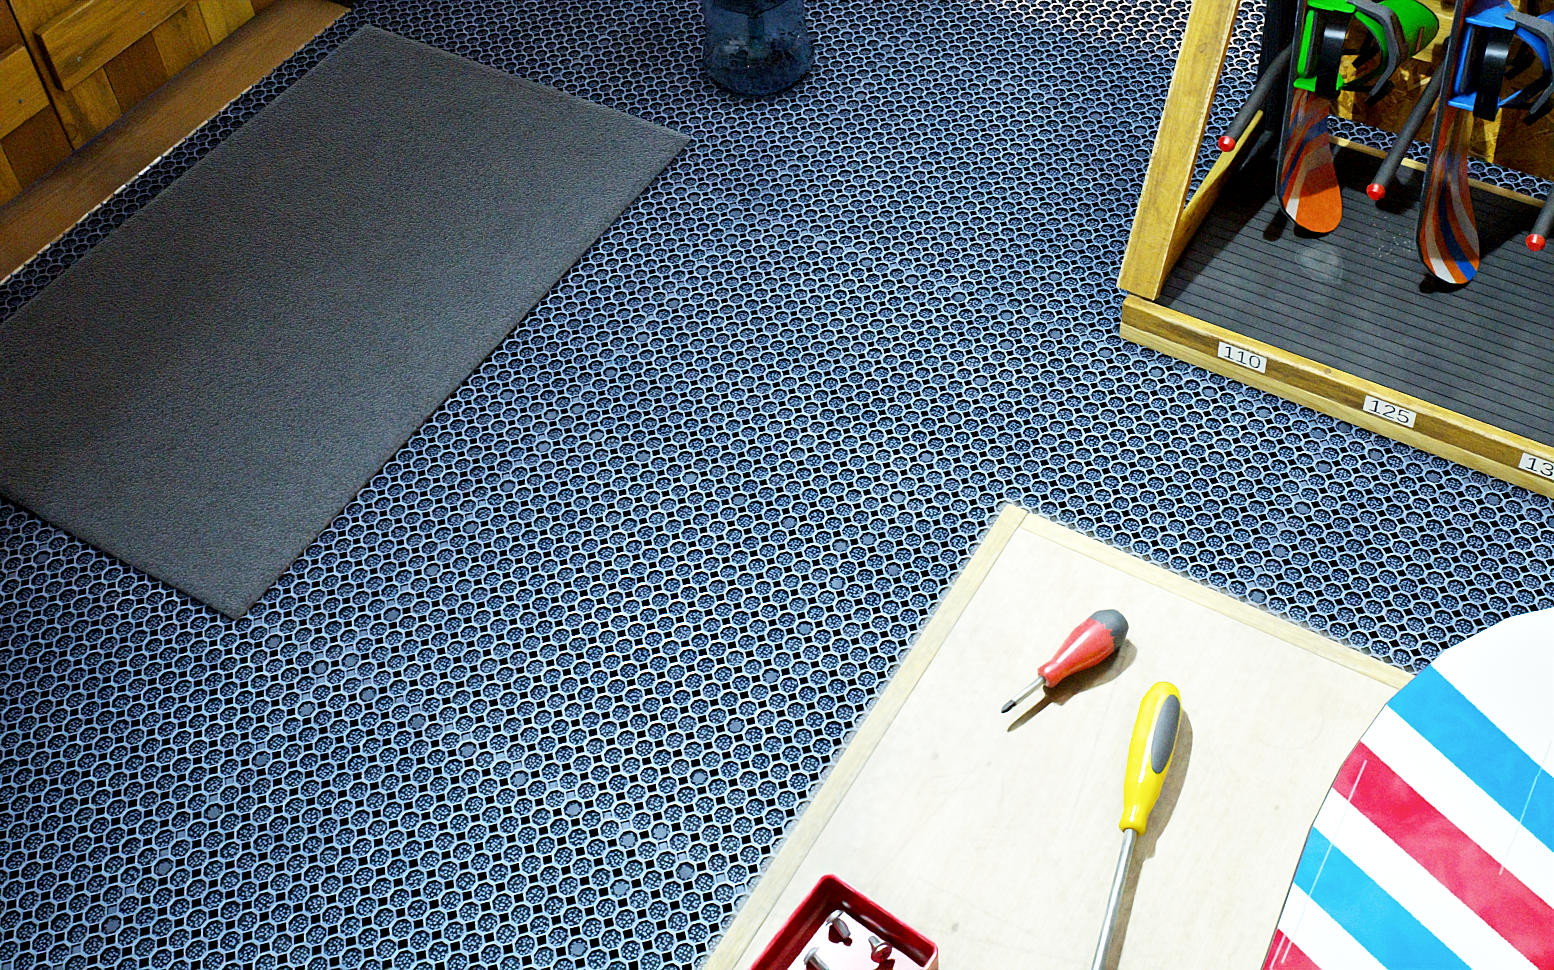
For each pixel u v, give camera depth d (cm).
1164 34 326.8
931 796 123.3
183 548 250.8
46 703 235.5
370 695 233.8
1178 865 118.9
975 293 281.1
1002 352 272.1
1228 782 123.0
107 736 231.1
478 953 208.1
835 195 298.9
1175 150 261.4
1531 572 239.0
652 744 226.9
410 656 237.9
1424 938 106.9
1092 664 128.8
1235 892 117.3
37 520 256.9
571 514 254.0
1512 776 113.4
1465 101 248.3
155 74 324.3
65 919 213.7
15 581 250.0
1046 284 282.6
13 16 295.3
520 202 300.3
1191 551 244.6
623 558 248.1
